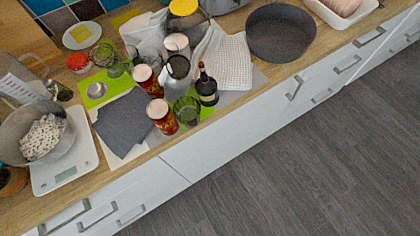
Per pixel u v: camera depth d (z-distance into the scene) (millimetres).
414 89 1608
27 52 702
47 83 597
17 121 545
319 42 709
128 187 744
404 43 1444
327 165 1402
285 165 1417
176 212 1330
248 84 624
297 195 1333
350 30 724
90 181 551
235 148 1169
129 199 856
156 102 507
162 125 521
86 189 543
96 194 641
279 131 1523
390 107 1555
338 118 1541
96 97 655
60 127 567
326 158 1422
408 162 1381
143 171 701
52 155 500
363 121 1520
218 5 736
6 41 663
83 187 546
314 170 1393
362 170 1376
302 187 1352
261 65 682
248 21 710
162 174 834
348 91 1632
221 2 729
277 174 1395
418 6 927
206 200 1351
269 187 1363
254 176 1398
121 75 694
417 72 1670
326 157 1425
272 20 761
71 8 757
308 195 1330
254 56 699
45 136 556
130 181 708
